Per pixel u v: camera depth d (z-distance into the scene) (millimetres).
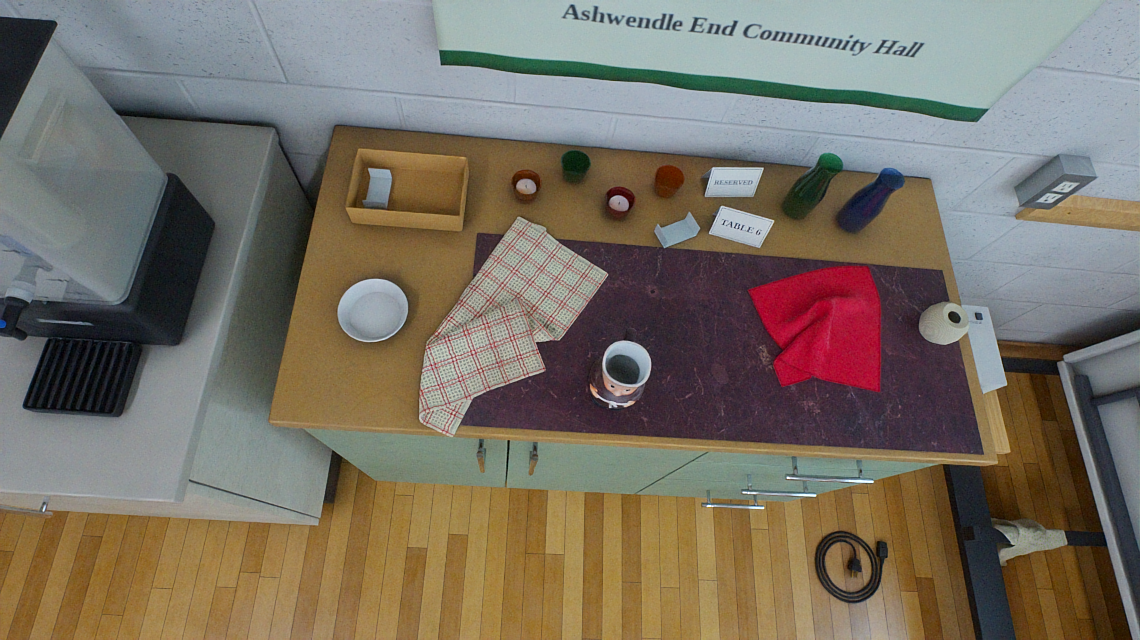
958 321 1071
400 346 992
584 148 1176
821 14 841
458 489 1783
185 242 947
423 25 932
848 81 952
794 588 1757
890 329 1080
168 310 913
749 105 1063
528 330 1000
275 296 1220
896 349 1066
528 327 1000
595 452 1148
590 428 965
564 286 1054
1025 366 1904
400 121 1138
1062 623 1781
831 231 1152
